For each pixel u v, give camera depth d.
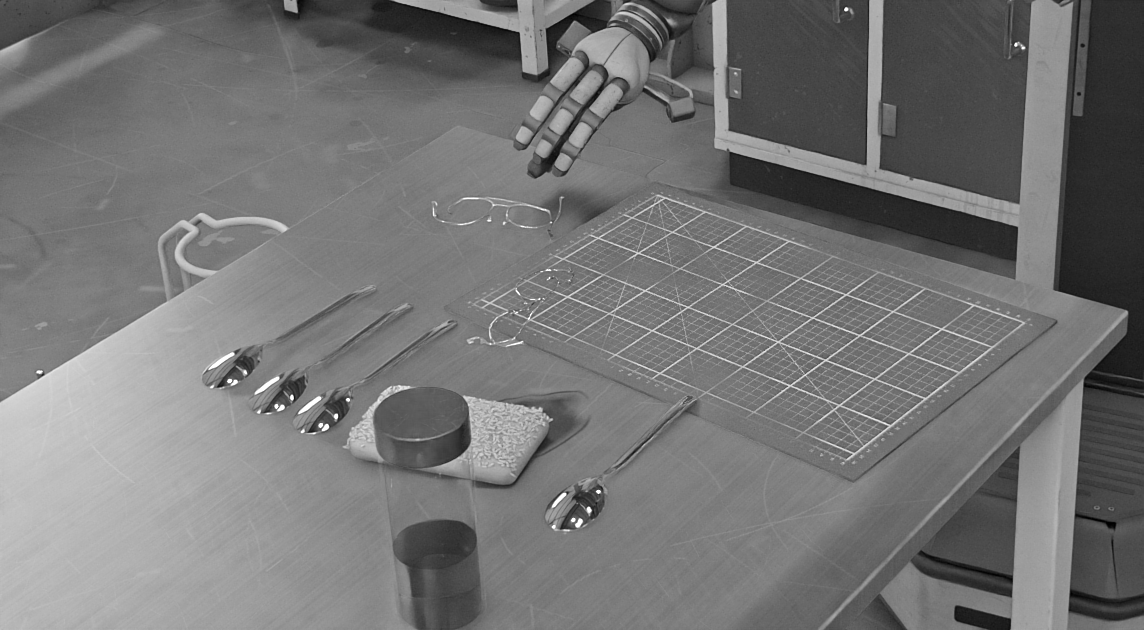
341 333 1.944
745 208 2.102
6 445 1.820
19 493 1.758
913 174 3.498
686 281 1.982
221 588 1.633
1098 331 1.872
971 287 1.948
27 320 3.512
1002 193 3.412
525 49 4.171
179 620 1.604
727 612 1.573
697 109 4.043
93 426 1.837
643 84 2.154
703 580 1.606
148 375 1.902
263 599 1.619
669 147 3.914
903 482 1.698
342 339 1.935
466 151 2.246
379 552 1.659
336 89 4.216
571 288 1.983
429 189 2.177
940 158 3.453
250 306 1.996
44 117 4.179
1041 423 1.928
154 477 1.766
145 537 1.695
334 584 1.629
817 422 1.771
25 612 1.624
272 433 1.811
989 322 1.889
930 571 2.534
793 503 1.682
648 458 1.746
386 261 2.054
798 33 3.512
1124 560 2.453
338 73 4.280
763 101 3.617
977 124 3.383
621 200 2.132
